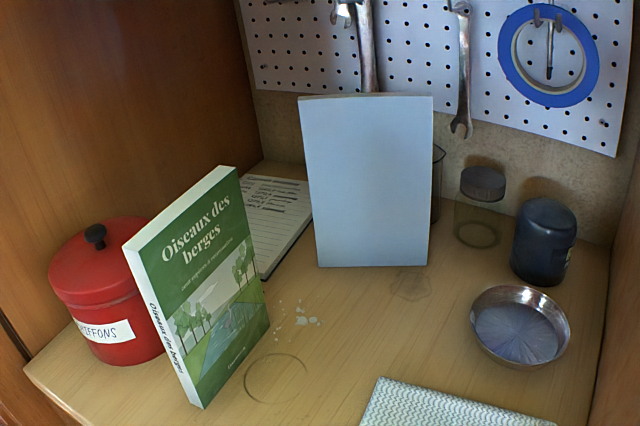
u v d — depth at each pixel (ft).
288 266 1.913
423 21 1.508
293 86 2.097
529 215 1.478
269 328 1.691
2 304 1.611
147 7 1.641
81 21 1.441
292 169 2.485
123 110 1.768
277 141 2.491
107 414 1.535
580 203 1.645
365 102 1.363
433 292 1.674
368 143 1.464
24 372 1.826
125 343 1.594
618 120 1.253
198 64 1.992
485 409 1.261
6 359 1.733
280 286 1.837
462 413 1.280
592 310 1.458
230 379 1.559
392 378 1.447
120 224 1.646
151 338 1.626
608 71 1.162
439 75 1.635
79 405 1.581
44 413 1.973
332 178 1.582
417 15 1.504
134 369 1.660
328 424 1.375
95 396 1.599
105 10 1.498
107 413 1.538
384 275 1.782
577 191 1.622
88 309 1.471
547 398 1.266
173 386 1.577
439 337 1.524
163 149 2.021
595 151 1.456
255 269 1.503
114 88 1.690
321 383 1.485
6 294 1.614
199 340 1.359
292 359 1.574
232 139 2.368
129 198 1.963
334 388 1.462
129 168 1.906
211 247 1.282
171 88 1.924
